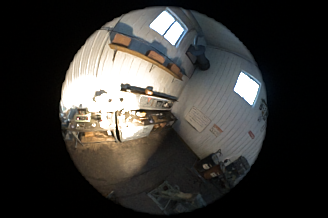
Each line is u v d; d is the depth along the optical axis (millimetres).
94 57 413
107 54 583
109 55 635
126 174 874
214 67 1691
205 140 2127
